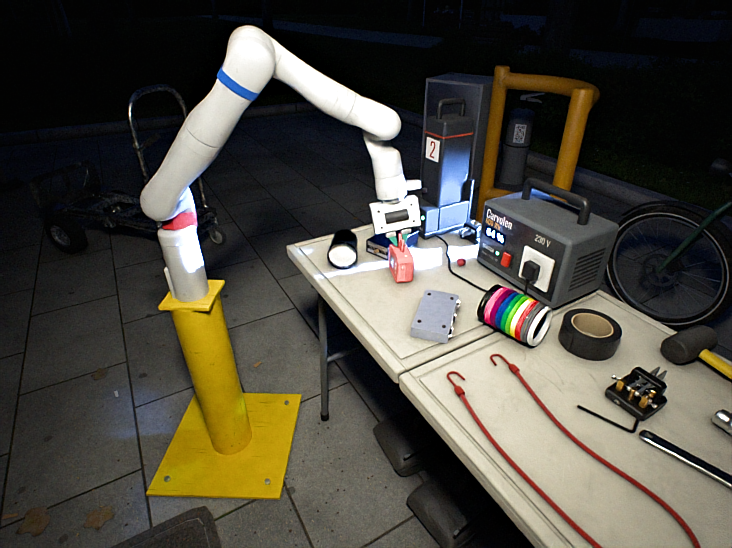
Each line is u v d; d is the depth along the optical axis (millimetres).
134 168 4095
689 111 3521
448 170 1250
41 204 2587
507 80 2259
